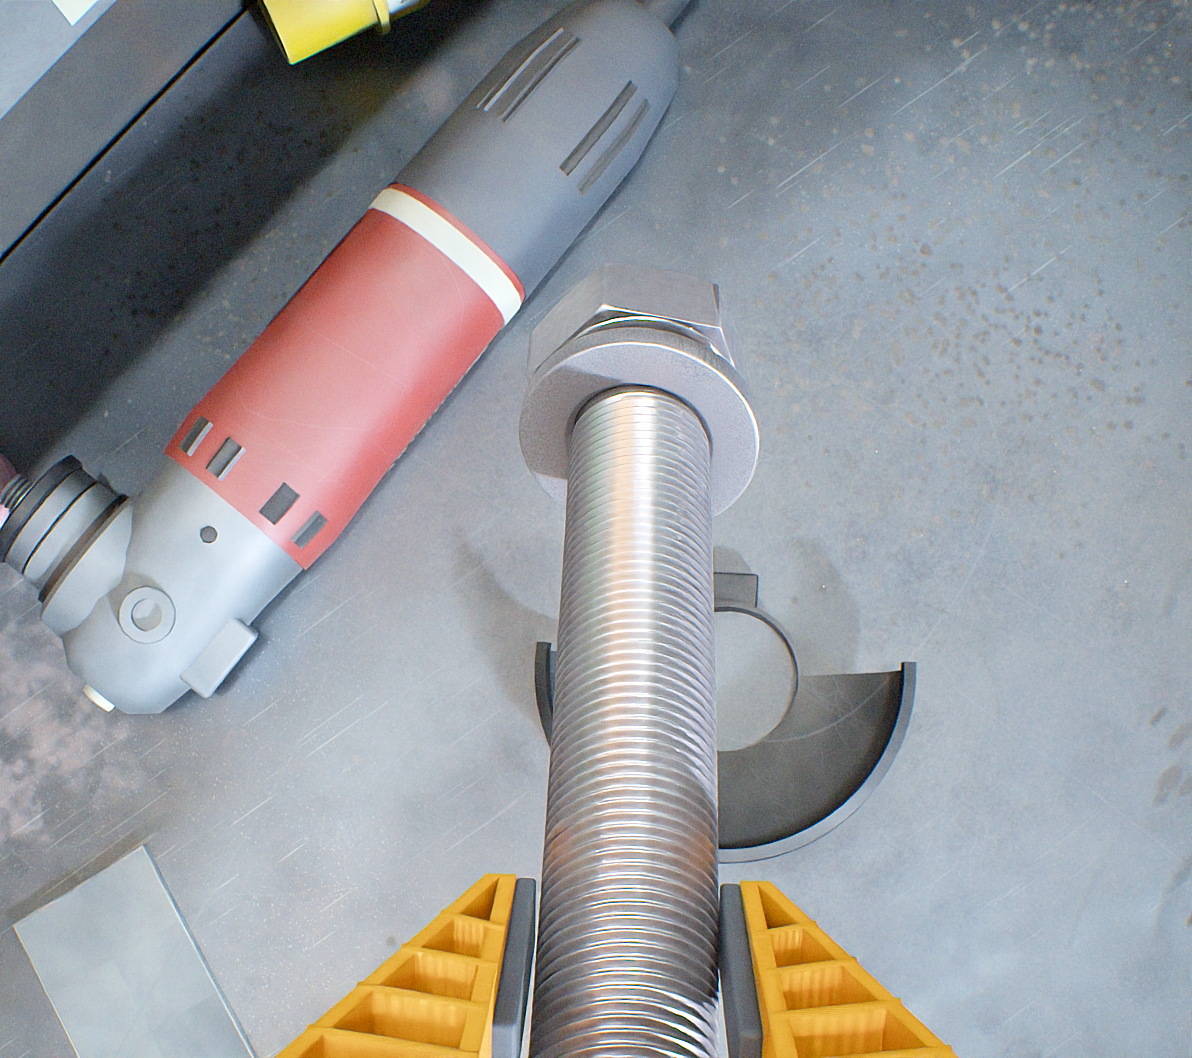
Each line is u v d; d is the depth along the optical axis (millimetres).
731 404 203
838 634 563
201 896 596
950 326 571
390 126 630
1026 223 571
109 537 549
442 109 627
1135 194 563
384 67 635
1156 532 544
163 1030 587
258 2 633
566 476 216
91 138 648
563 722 173
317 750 596
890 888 545
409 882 581
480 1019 130
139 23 617
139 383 635
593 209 575
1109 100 571
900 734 522
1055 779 539
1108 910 528
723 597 565
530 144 553
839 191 588
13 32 354
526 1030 564
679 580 182
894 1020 129
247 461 546
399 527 603
